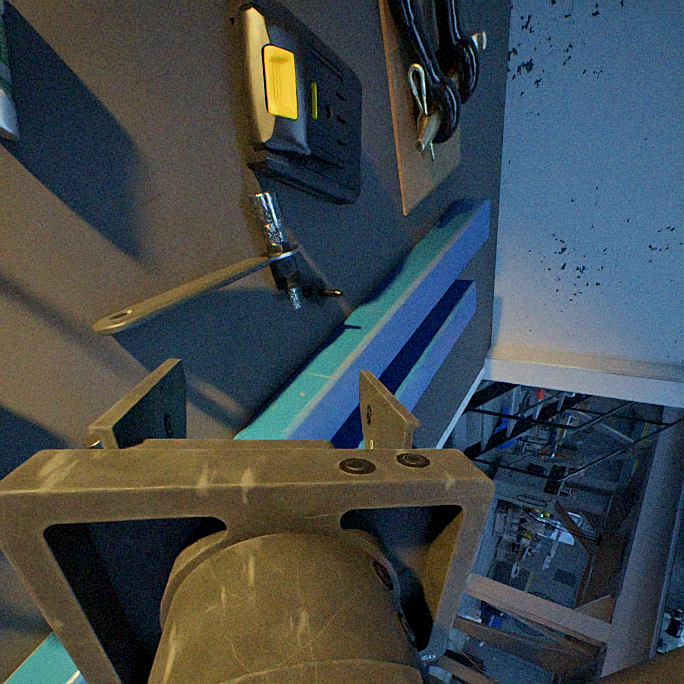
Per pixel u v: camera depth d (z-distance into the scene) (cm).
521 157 59.6
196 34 20.4
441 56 36.2
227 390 29.2
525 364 83.8
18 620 21.7
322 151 25.6
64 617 7.6
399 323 39.5
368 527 9.5
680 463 434.7
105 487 6.4
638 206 57.8
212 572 7.1
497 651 1230.3
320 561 7.2
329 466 8.1
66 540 7.2
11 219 16.6
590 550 621.5
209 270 25.1
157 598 9.6
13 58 15.3
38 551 6.6
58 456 7.1
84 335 20.2
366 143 33.8
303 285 32.6
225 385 28.9
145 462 7.3
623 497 657.8
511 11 48.7
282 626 5.7
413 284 40.1
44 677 21.4
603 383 78.8
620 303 69.4
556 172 59.1
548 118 54.8
